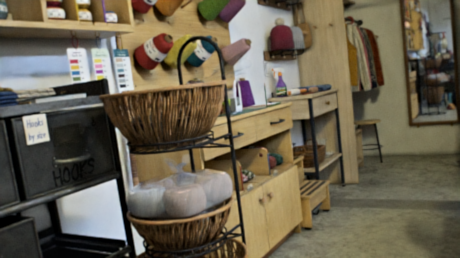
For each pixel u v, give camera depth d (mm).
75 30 1577
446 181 3584
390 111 4805
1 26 1306
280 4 3593
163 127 1163
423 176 3834
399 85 4709
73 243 1573
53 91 1446
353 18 4401
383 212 3025
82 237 1582
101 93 1422
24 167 1139
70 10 1574
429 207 3002
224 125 2031
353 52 3789
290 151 2760
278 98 3298
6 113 1097
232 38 2922
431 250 2312
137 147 1262
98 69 1667
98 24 1647
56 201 1655
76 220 1764
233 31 2938
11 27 1346
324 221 2997
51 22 1462
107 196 1916
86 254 1577
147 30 2140
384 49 4717
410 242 2456
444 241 2404
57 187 1228
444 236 2473
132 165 1977
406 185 3621
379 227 2752
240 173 2203
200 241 1251
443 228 2593
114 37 1986
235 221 2084
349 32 3872
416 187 3525
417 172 4000
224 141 2026
